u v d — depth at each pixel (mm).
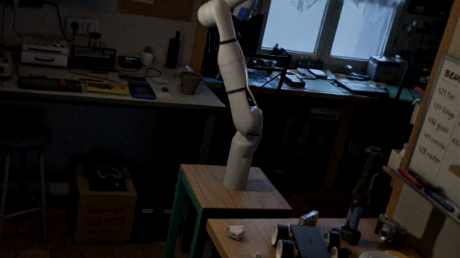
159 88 2900
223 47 2114
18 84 2552
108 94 2663
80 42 3166
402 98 4252
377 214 4066
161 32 3294
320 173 4564
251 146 2192
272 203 2204
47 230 3092
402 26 4725
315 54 4532
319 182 4394
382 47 4733
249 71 4071
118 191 3019
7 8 2977
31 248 2911
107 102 2628
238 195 2211
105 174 3165
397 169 2150
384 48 4724
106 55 3007
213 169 2390
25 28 3044
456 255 1838
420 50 4876
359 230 2059
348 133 4179
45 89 2543
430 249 1947
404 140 4664
